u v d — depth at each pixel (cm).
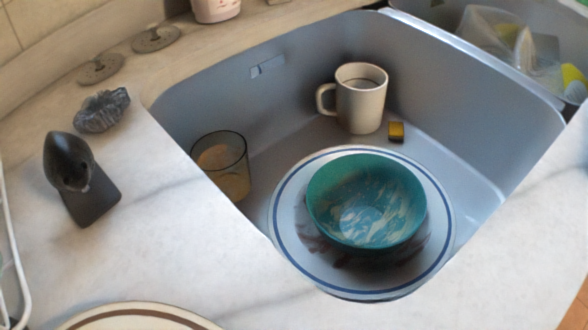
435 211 49.9
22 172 31.9
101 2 39.7
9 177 31.7
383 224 50.0
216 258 25.5
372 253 43.0
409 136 60.9
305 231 49.8
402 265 45.8
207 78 45.4
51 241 26.8
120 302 21.7
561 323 108.5
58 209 28.7
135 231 27.0
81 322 20.9
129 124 34.1
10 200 29.8
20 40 34.5
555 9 58.2
